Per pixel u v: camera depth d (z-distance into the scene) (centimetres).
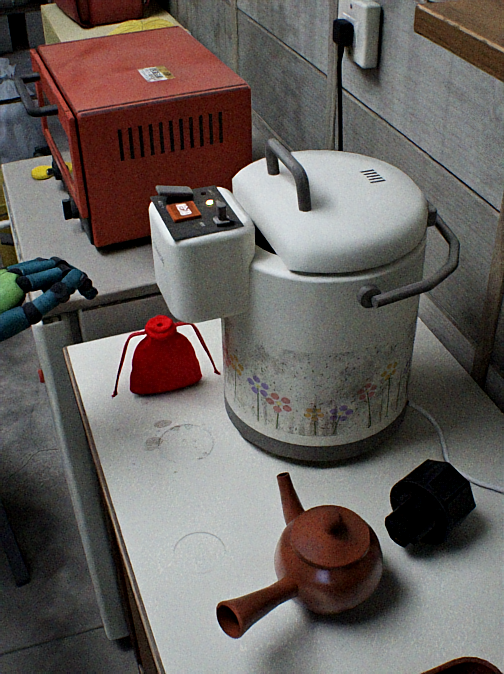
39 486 193.4
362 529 71.4
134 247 117.9
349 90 116.1
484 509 82.9
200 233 72.8
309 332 77.1
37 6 451.5
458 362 103.6
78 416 119.7
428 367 101.4
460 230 96.2
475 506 78.4
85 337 112.3
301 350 78.6
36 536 181.2
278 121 146.6
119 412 95.8
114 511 83.9
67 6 191.6
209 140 112.0
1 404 217.1
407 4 95.5
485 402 96.0
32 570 173.6
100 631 161.4
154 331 92.3
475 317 97.2
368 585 70.0
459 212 95.5
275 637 71.6
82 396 98.1
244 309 78.5
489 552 78.5
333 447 86.0
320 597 69.2
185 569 77.7
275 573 77.2
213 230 73.2
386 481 86.4
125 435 92.7
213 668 69.2
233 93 109.3
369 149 114.4
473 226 93.2
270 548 79.6
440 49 91.1
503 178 85.4
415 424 93.3
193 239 72.4
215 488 86.1
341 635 71.6
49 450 203.1
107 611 148.1
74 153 105.9
